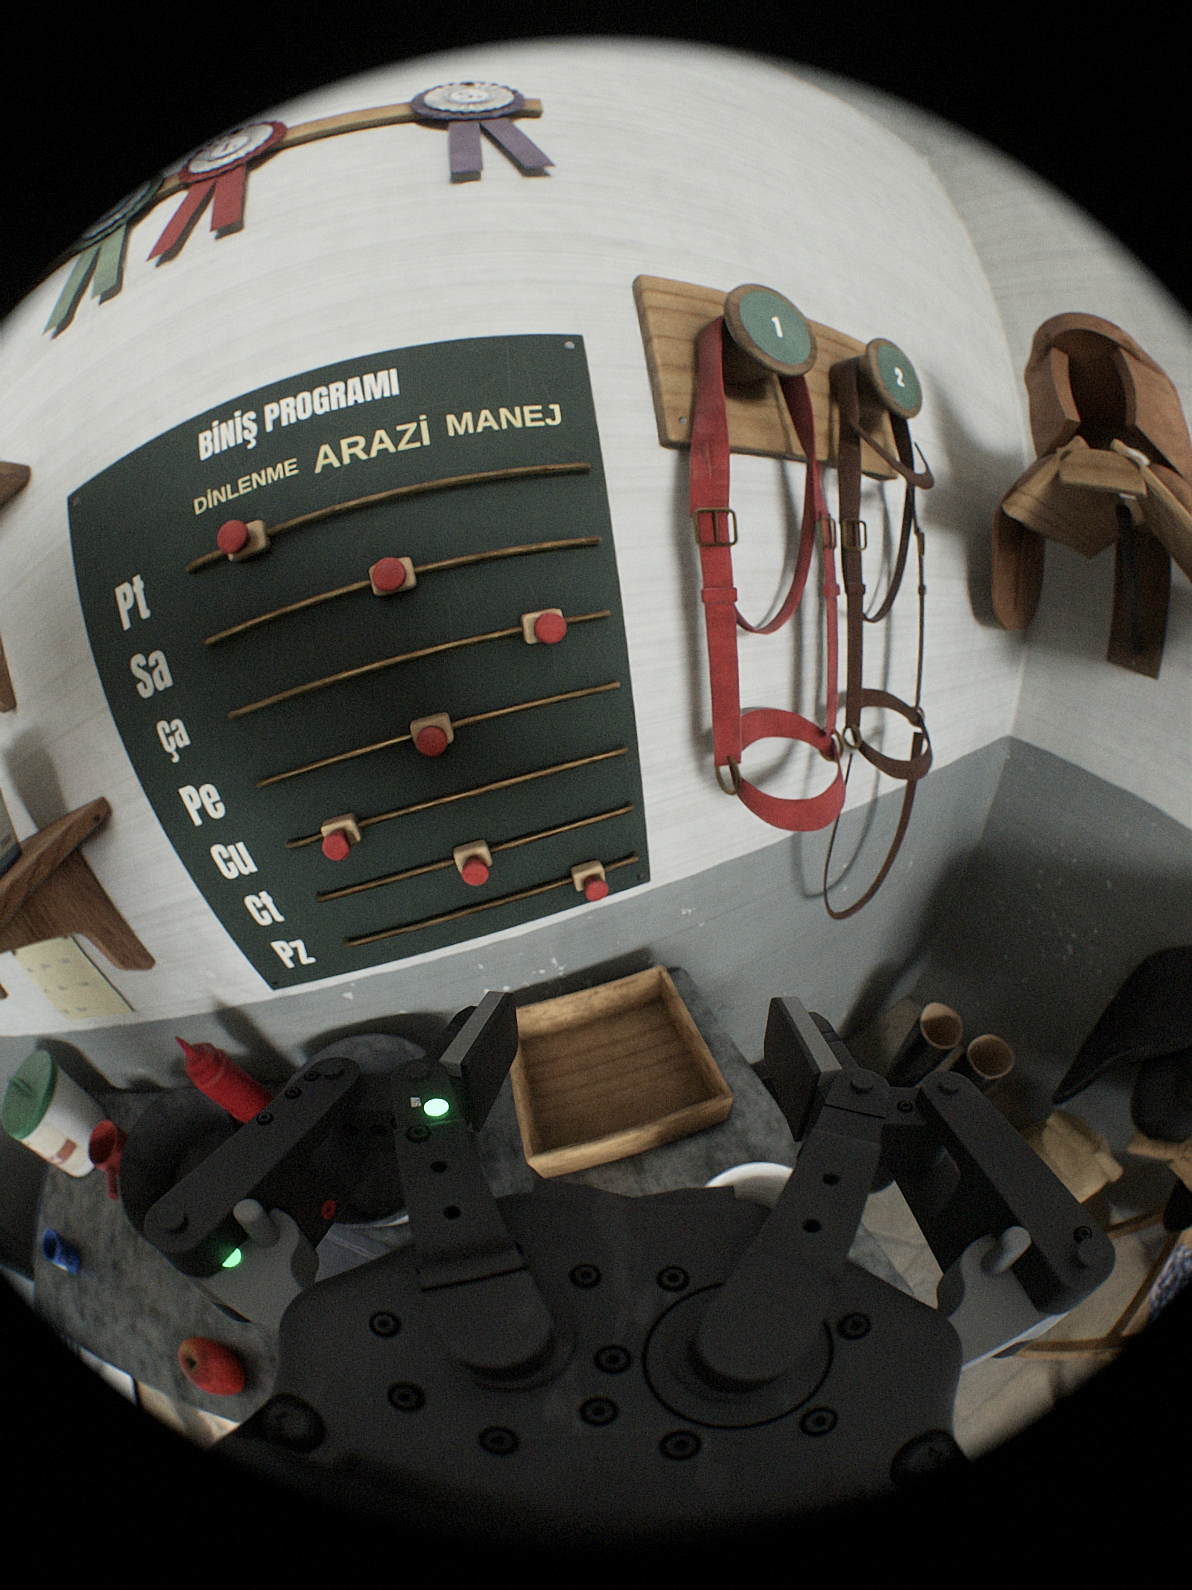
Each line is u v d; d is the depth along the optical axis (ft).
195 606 0.695
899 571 1.270
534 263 0.591
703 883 1.724
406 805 1.105
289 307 0.451
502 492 0.854
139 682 0.693
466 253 0.523
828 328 0.807
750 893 1.866
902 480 1.225
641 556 1.099
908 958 3.267
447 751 1.085
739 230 0.594
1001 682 2.050
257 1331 0.386
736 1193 0.893
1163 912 1.184
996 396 1.135
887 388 0.765
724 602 1.029
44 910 0.568
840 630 1.430
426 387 0.673
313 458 0.664
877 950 2.818
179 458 0.511
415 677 0.978
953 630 1.670
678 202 0.507
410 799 1.102
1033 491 0.748
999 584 1.401
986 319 0.855
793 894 2.002
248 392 0.511
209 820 0.907
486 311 0.648
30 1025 0.778
